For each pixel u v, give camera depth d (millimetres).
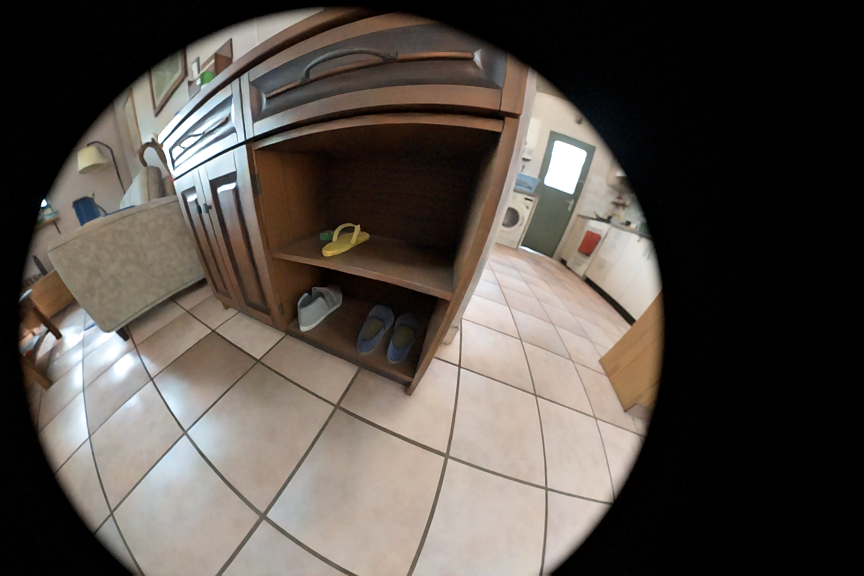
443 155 307
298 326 637
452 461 376
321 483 356
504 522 242
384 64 120
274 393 536
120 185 1191
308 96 182
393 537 263
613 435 291
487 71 82
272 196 387
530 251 2335
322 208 570
